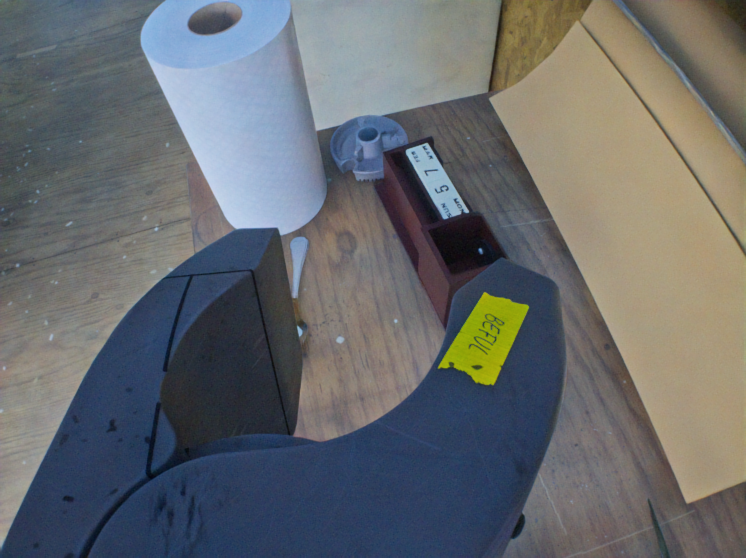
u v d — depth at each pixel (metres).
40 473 0.081
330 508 0.076
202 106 0.409
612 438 0.452
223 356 0.124
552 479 0.440
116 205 1.720
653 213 0.450
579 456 0.447
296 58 0.428
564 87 0.536
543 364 0.099
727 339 0.390
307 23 1.134
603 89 0.495
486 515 0.074
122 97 1.977
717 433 0.384
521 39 1.176
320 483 0.080
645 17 0.454
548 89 0.550
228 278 0.123
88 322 1.520
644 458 0.441
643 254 0.453
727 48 0.409
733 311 0.386
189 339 0.108
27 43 2.239
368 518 0.075
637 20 0.430
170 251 1.616
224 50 0.381
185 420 0.106
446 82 1.389
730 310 0.388
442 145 0.621
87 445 0.086
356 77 1.303
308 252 0.564
